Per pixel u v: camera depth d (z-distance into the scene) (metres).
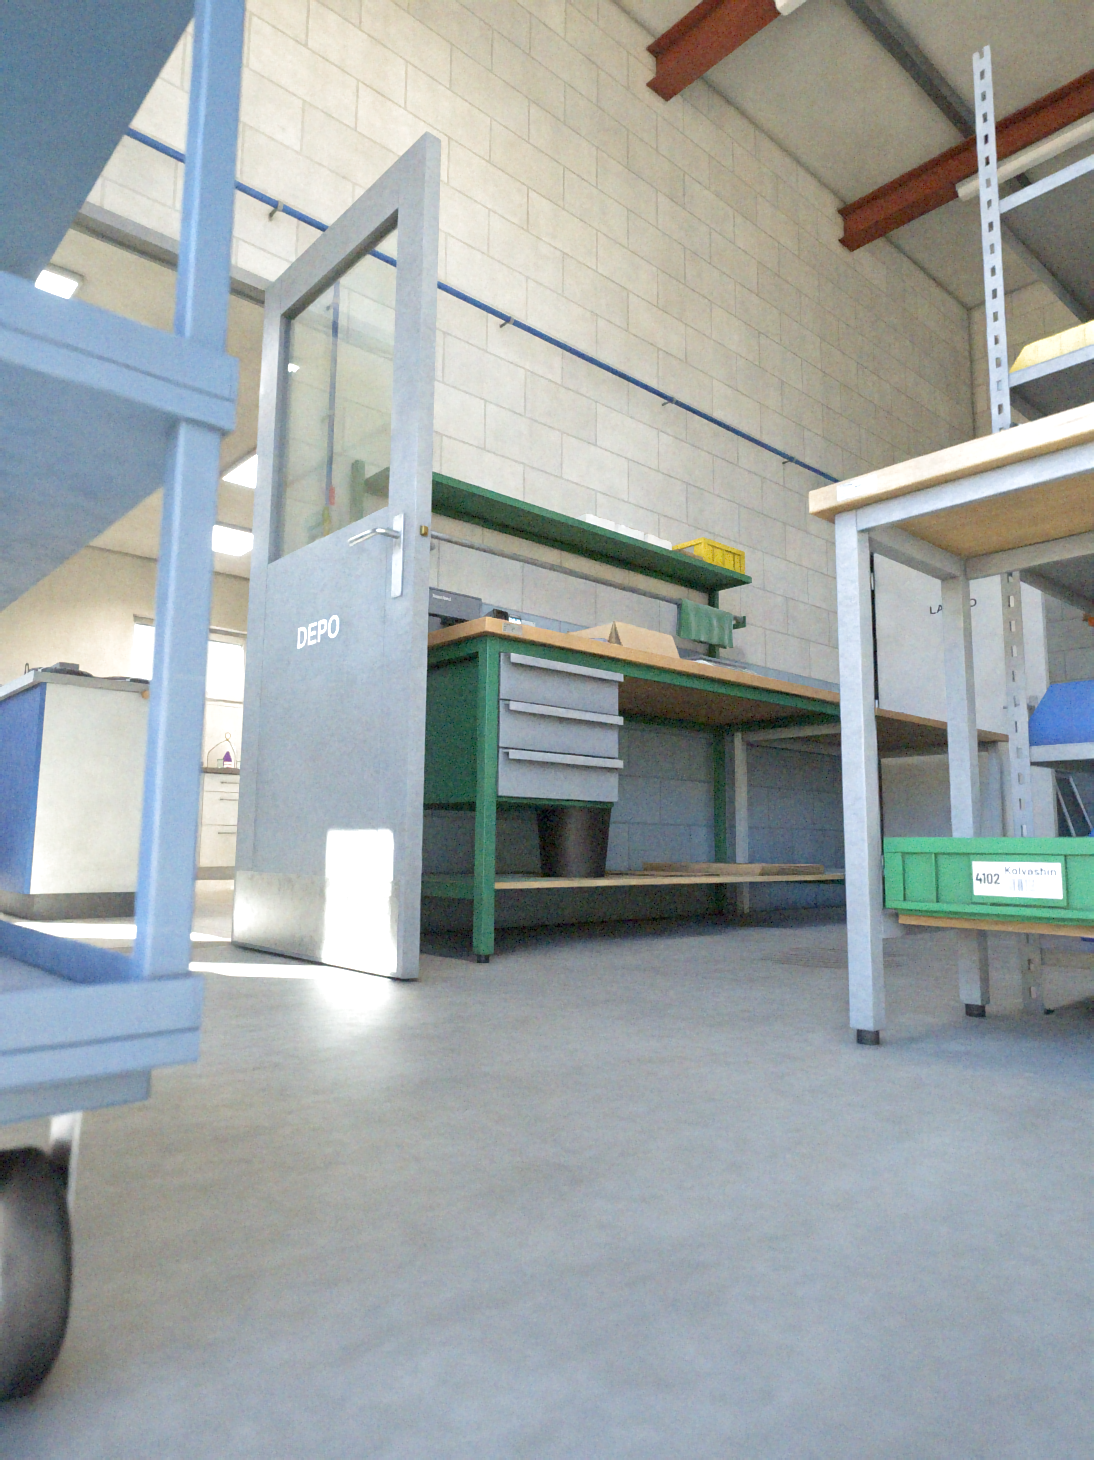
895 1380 0.530
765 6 4.006
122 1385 0.518
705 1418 0.493
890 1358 0.553
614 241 4.172
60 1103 0.484
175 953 0.506
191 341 0.537
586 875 3.021
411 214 2.313
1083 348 1.780
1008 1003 1.845
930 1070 1.277
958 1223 0.755
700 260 4.598
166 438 0.550
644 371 4.233
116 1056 0.476
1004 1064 1.318
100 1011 0.473
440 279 3.481
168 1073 1.216
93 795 3.691
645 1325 0.588
